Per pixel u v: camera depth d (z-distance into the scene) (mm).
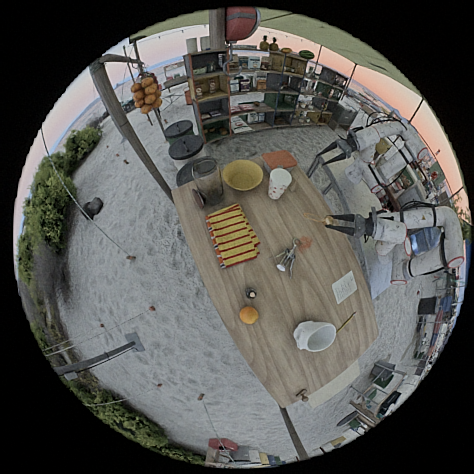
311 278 550
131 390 732
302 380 405
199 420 692
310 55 545
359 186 740
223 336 1138
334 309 509
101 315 1070
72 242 1318
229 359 1065
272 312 511
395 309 1127
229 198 643
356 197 709
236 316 506
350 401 656
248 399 889
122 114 250
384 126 296
